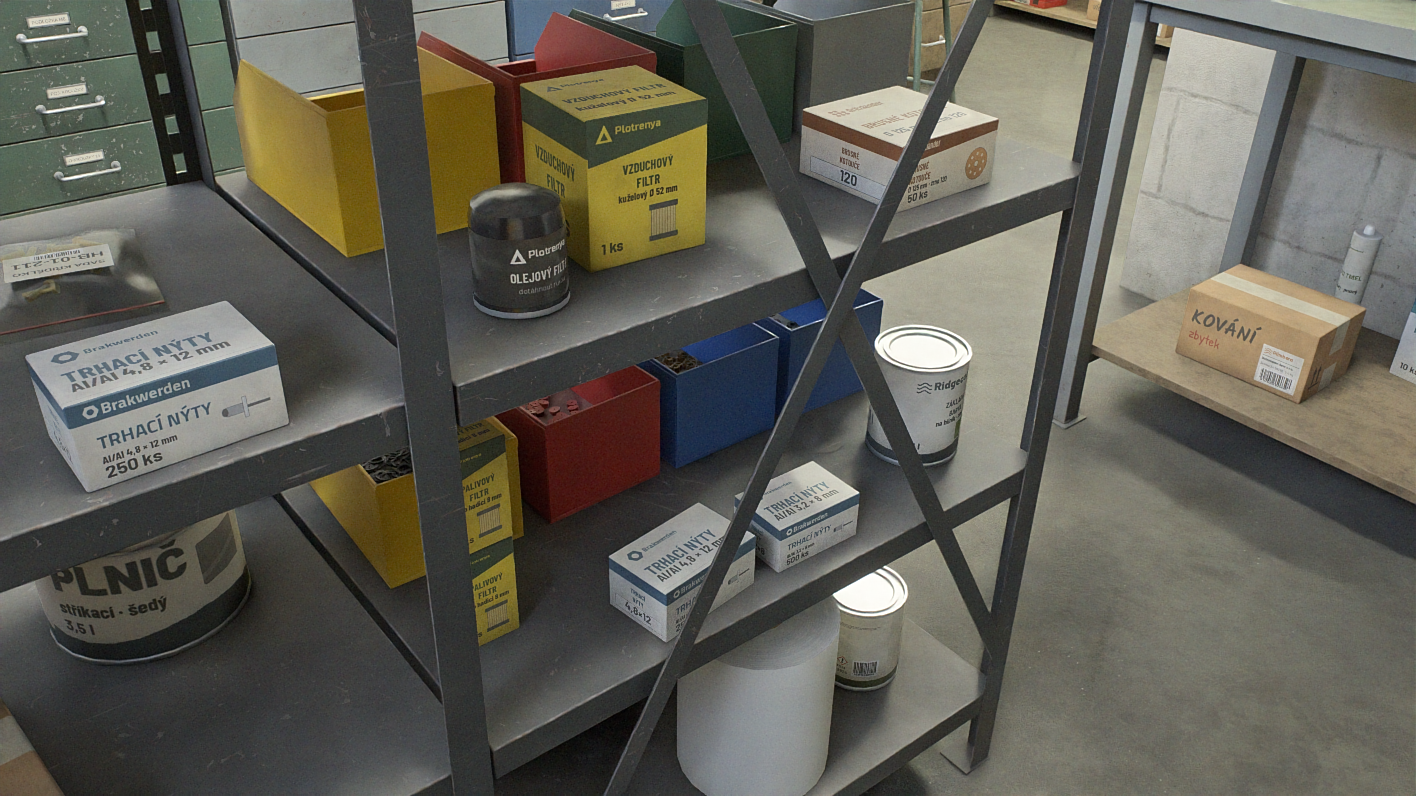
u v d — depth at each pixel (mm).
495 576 1106
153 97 1109
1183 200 2783
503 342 895
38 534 697
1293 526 2152
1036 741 1704
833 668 1386
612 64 1103
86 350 751
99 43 2653
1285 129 2500
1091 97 1221
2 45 2541
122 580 1058
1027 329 2784
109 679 1088
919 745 1532
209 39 2792
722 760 1393
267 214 1094
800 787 1429
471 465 1034
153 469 744
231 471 758
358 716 1054
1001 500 1403
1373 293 2507
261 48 2874
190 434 750
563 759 1480
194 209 1101
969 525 2135
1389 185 2417
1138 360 2317
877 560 1286
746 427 1439
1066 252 1263
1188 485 2255
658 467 1374
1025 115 4151
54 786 897
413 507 1173
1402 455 2048
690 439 1385
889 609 1540
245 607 1173
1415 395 2222
